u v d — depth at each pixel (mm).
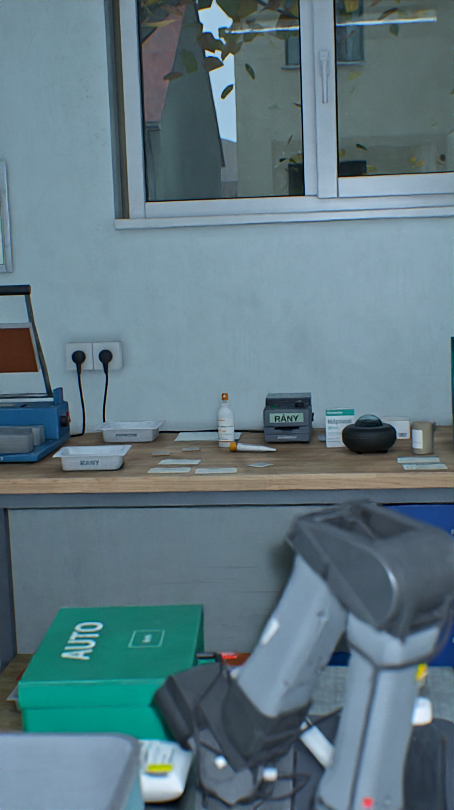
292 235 3490
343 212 3445
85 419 3636
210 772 1113
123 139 3705
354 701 952
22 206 3562
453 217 3433
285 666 1017
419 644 924
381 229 3460
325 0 3436
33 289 3595
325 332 3520
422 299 3476
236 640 3686
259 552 3637
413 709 959
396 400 3527
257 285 3521
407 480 2836
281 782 1207
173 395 3596
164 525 3657
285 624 1007
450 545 932
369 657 923
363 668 938
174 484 2898
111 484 2915
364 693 942
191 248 3526
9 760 1155
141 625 1690
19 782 1157
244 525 3630
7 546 3638
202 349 3566
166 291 3553
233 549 3645
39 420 3346
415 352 3500
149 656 1562
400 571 888
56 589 3724
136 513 3661
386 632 913
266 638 1029
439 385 3507
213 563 3658
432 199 3505
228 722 1096
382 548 900
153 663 1535
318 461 3014
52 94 3505
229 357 3561
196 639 1625
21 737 1151
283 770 1212
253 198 3561
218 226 3509
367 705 941
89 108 3499
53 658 1568
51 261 3577
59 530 3695
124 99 3559
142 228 3533
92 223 3547
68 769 1151
